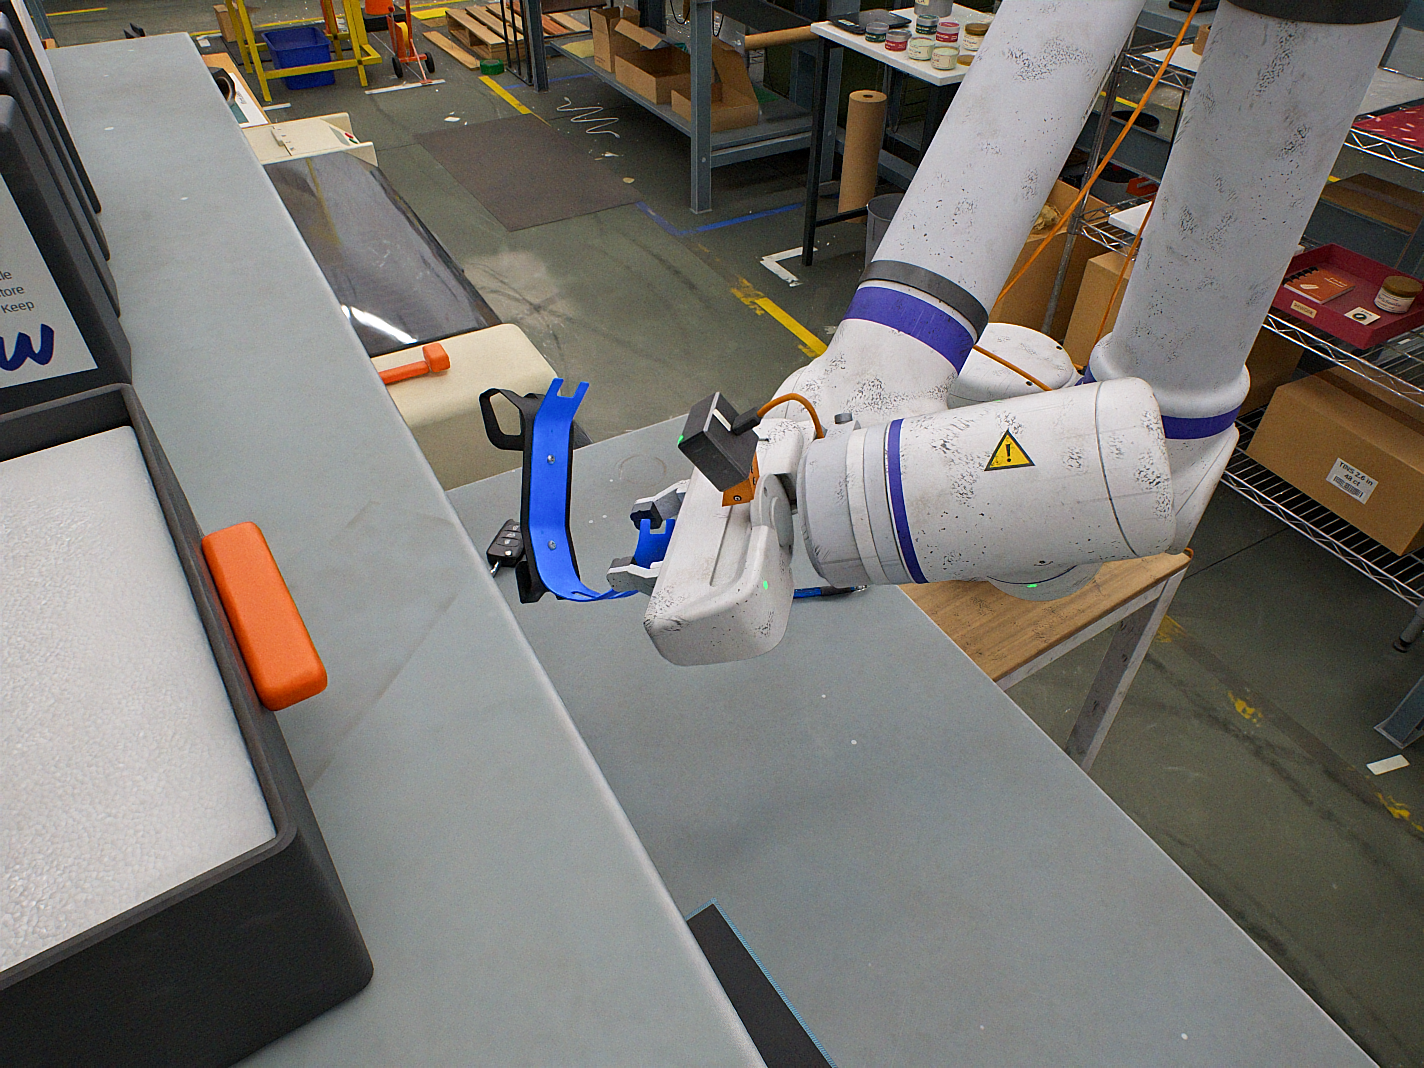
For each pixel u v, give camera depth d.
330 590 0.269
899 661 0.898
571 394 2.833
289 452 0.317
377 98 4.833
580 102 4.792
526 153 4.258
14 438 0.239
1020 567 0.528
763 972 0.678
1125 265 1.039
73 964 0.139
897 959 0.689
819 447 0.563
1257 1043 0.646
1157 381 0.947
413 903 0.200
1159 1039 0.648
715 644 0.544
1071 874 0.738
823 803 0.784
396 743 0.231
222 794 0.168
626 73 4.185
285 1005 0.174
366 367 0.357
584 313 3.196
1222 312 0.880
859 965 0.685
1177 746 1.900
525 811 0.217
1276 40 0.731
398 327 1.304
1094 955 0.691
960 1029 0.653
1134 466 0.475
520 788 0.221
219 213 0.459
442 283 1.401
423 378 1.206
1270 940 1.607
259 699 0.197
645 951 0.193
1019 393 1.057
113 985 0.146
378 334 1.290
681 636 0.542
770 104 4.054
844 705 0.859
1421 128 1.827
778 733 0.836
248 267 0.417
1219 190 0.815
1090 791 0.793
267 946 0.161
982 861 0.746
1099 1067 0.635
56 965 0.137
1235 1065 0.636
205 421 0.330
